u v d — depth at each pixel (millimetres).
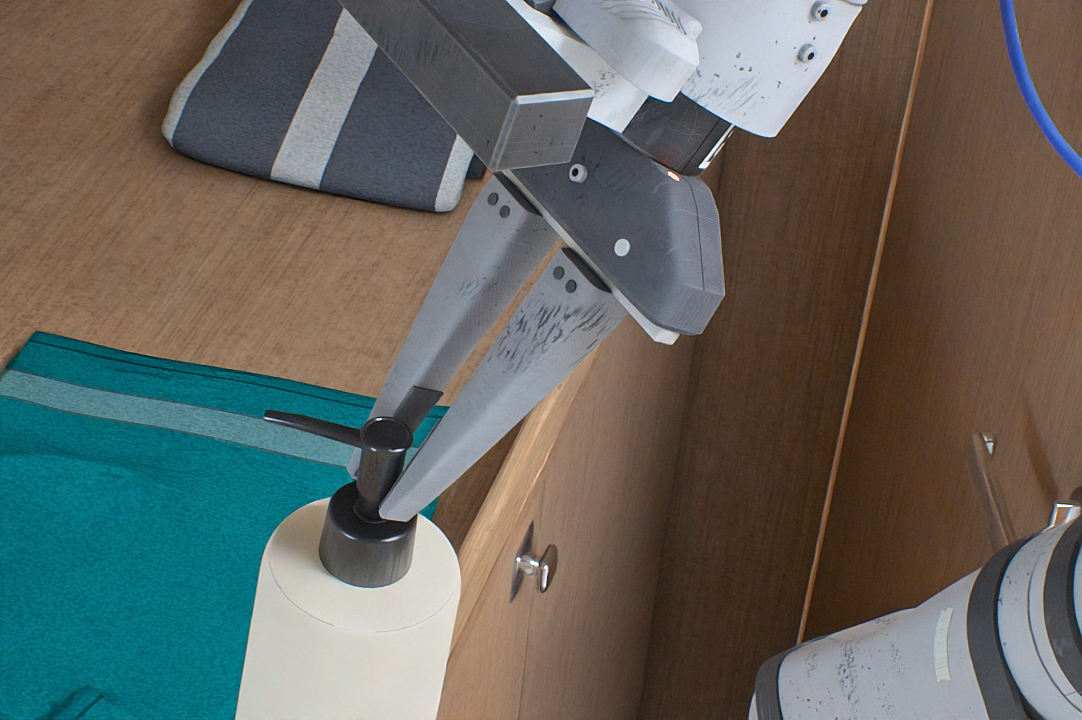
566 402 1437
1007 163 1582
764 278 1981
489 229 830
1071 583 912
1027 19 1547
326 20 1725
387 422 849
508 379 817
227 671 1250
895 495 1856
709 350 2039
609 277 791
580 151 805
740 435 2082
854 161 1892
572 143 693
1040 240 1504
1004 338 1576
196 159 1628
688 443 2104
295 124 1628
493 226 829
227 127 1625
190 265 1543
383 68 1681
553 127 683
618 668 2069
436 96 697
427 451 839
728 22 758
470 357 1490
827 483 2084
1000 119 1601
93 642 1259
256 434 1406
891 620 1154
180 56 1749
